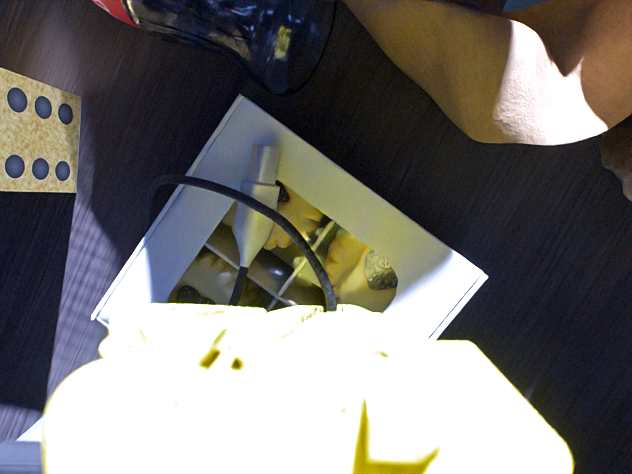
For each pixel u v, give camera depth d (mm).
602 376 195
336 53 196
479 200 194
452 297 148
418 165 196
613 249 190
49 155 196
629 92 130
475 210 195
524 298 196
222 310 71
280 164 150
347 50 195
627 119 176
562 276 193
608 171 187
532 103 134
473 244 197
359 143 198
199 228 156
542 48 145
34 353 230
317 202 150
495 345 200
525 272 195
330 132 200
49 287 225
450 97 152
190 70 205
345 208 149
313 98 199
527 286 195
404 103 194
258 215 141
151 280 161
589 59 146
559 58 158
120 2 165
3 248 226
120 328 65
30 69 215
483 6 173
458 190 195
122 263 219
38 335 228
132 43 207
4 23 214
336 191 149
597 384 196
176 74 206
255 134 151
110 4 169
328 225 151
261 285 156
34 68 214
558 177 189
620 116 130
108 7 172
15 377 232
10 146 174
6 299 229
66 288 224
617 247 189
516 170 191
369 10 153
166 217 157
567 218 191
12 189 178
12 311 229
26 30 213
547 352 197
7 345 231
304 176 150
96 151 214
